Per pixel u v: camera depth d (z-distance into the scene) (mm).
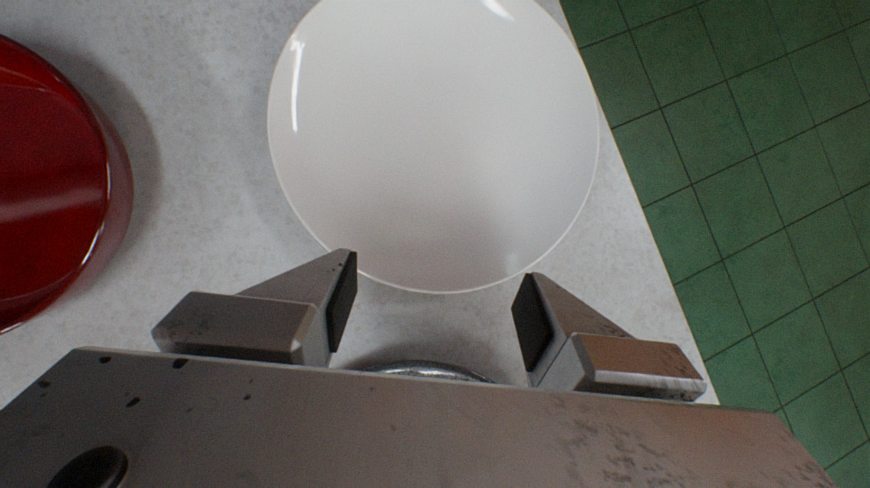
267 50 261
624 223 301
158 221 247
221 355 56
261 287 71
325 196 246
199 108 253
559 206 266
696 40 1136
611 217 299
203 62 254
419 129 267
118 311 241
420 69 269
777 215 1164
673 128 1114
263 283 72
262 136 259
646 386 60
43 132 229
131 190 224
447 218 268
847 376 1189
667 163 1108
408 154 266
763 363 1143
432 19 265
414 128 267
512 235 267
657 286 304
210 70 254
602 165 299
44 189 229
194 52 253
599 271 296
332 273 80
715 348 1116
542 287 90
